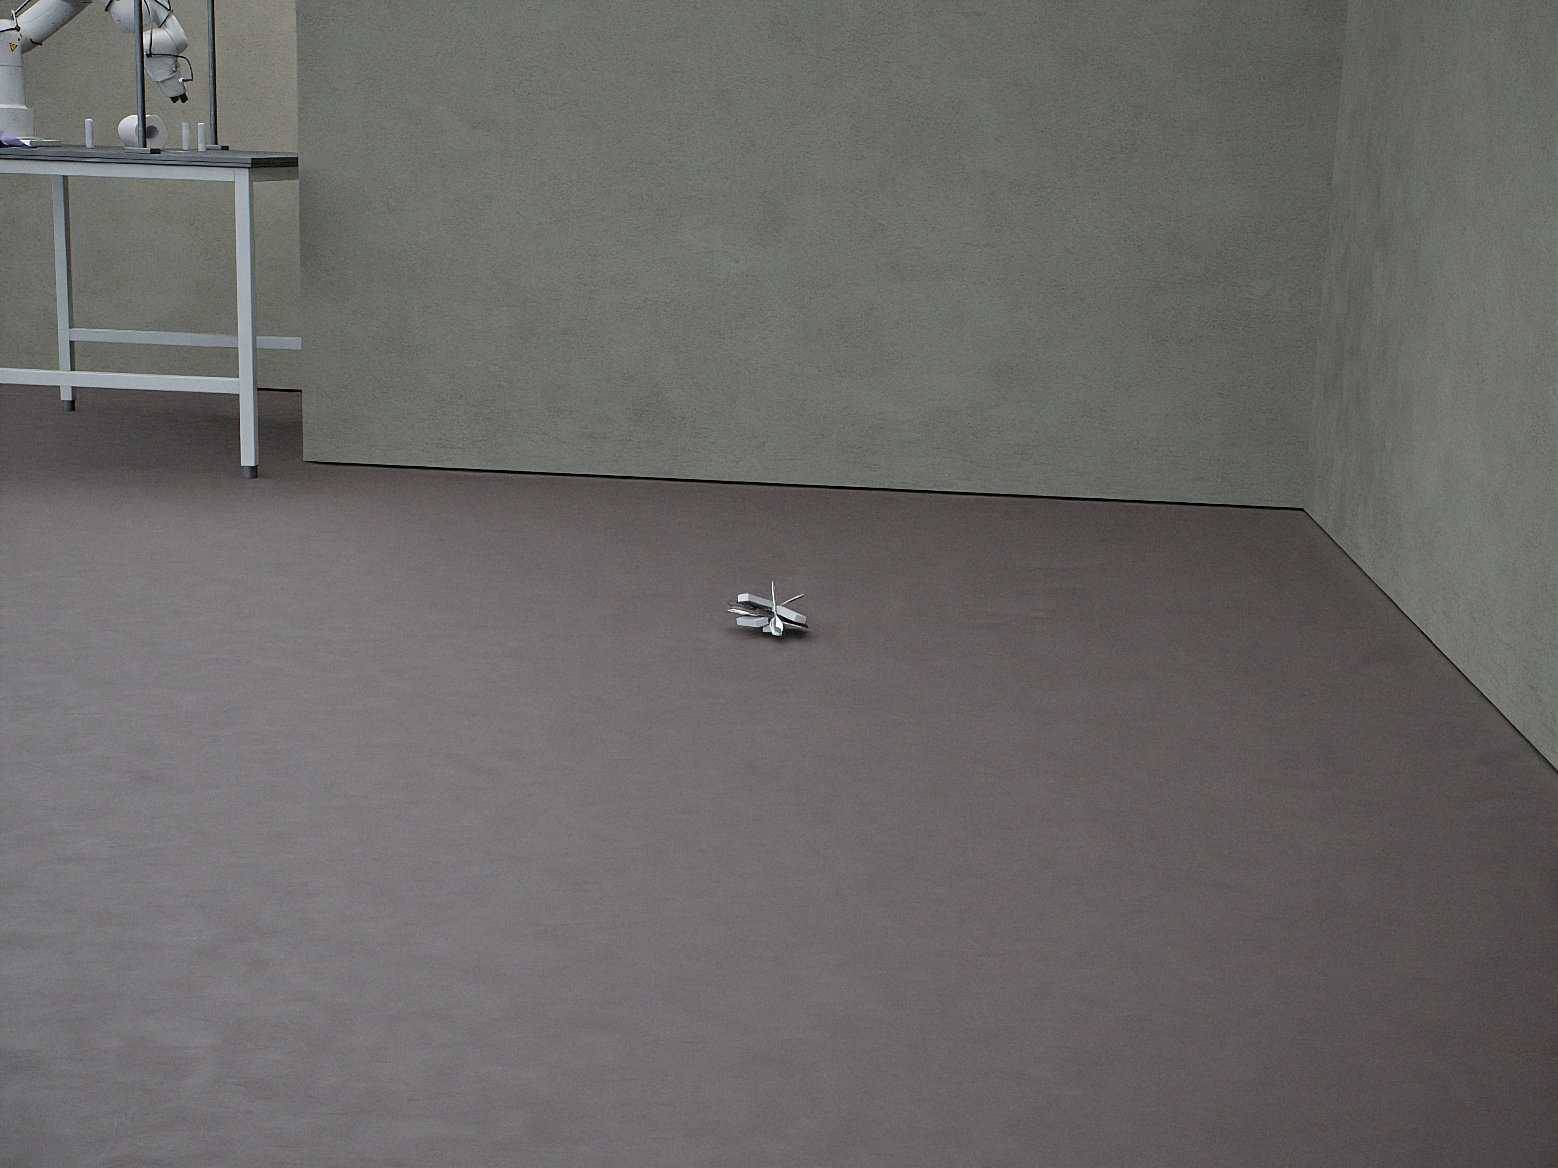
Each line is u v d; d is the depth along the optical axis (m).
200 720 2.783
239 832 2.351
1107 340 4.681
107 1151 1.617
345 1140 1.648
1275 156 4.566
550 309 4.767
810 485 4.848
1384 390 3.924
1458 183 3.436
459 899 2.171
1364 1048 1.885
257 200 6.075
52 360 6.227
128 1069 1.757
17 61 4.969
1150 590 3.821
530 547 4.013
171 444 5.120
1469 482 3.269
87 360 6.219
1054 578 3.897
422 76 4.677
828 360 4.741
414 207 4.742
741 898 2.202
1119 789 2.624
